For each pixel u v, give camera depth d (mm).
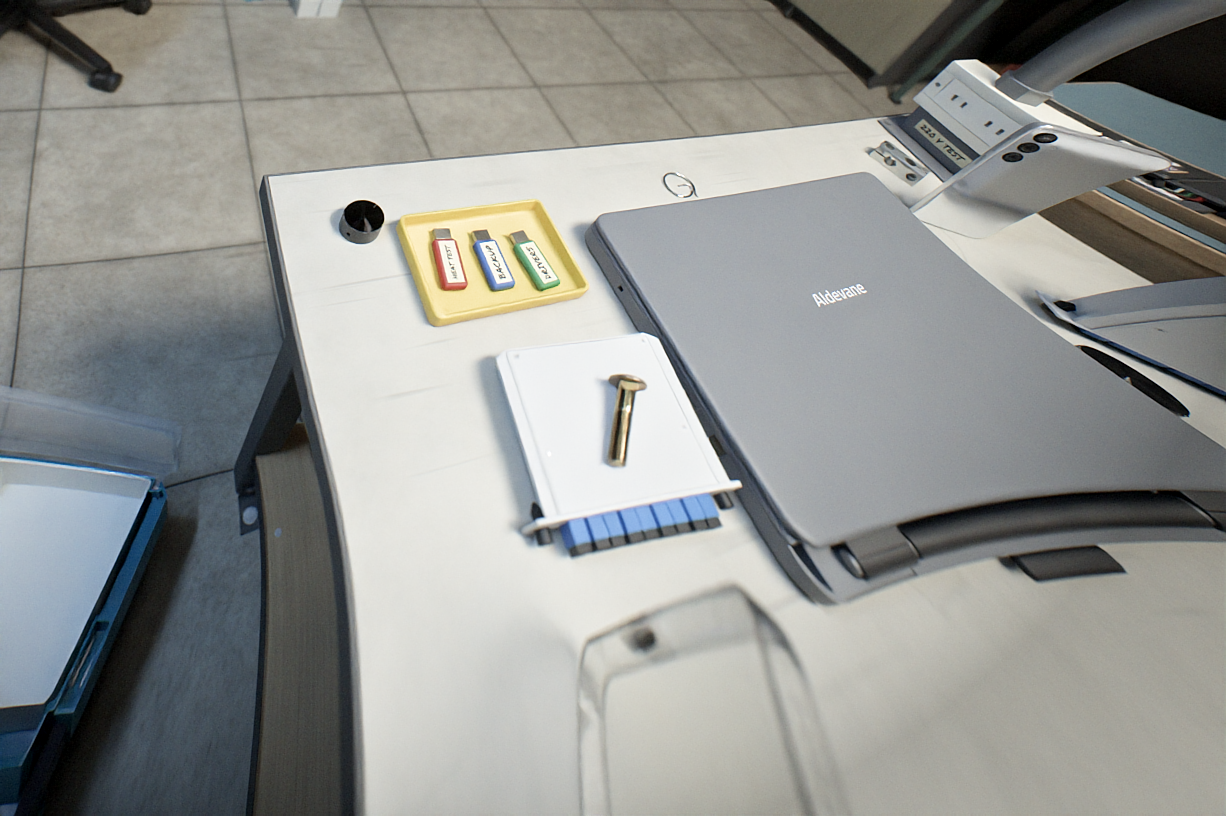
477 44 1947
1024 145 560
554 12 2218
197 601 807
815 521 358
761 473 367
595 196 564
